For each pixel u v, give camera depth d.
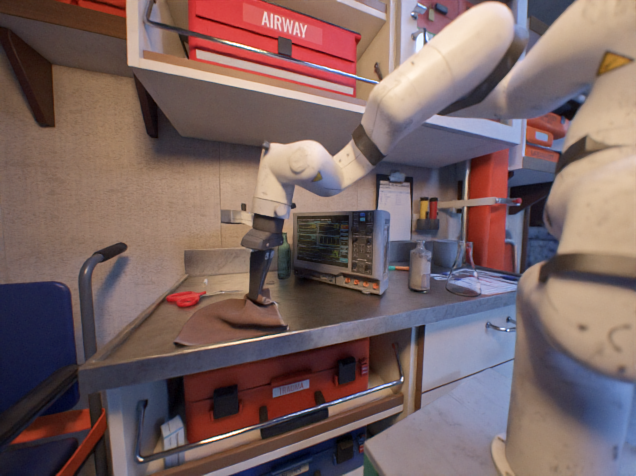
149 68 0.376
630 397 0.203
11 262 0.573
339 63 0.542
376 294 0.549
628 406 0.203
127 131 0.643
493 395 0.402
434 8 0.620
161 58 0.393
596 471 0.208
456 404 0.382
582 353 0.170
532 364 0.246
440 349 0.496
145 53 0.384
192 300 0.494
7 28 0.460
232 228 0.767
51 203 0.594
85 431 0.655
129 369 0.264
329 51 0.522
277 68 0.490
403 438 0.321
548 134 0.912
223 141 0.724
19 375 0.405
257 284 0.387
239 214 0.381
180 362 0.283
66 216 0.608
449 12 0.641
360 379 0.534
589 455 0.209
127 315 0.675
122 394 0.307
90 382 0.251
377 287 0.541
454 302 0.465
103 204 0.636
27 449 0.416
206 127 0.615
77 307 0.630
